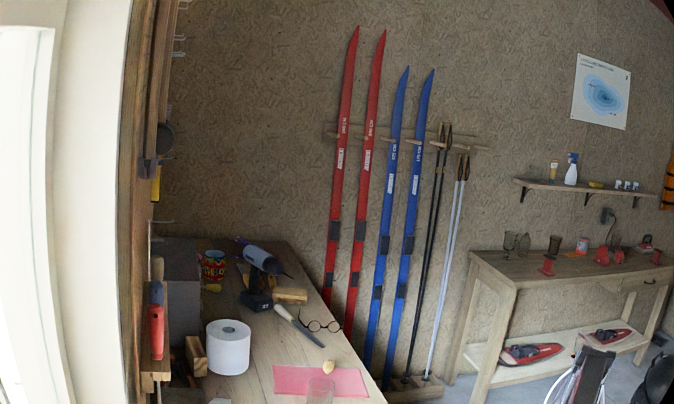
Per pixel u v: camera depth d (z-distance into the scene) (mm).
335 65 2423
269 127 2416
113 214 536
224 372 1415
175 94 2252
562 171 2974
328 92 2449
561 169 2968
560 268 2764
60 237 524
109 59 492
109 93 502
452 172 2751
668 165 3298
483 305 3062
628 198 3232
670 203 3312
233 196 2454
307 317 1830
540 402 2876
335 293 2746
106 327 566
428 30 2502
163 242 1731
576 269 2771
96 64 489
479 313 3070
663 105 3151
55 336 507
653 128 3161
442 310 2979
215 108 2322
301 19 2319
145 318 958
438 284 2919
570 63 2796
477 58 2617
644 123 3115
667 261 3074
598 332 3305
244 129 2385
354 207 2644
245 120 2375
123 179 675
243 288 1990
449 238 2763
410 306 2905
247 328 1473
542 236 3057
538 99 2791
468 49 2590
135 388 760
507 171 2852
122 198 681
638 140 3131
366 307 2823
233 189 2446
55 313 509
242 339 1411
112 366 581
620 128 3041
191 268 1561
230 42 2259
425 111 2585
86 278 545
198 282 1483
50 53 433
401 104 2540
